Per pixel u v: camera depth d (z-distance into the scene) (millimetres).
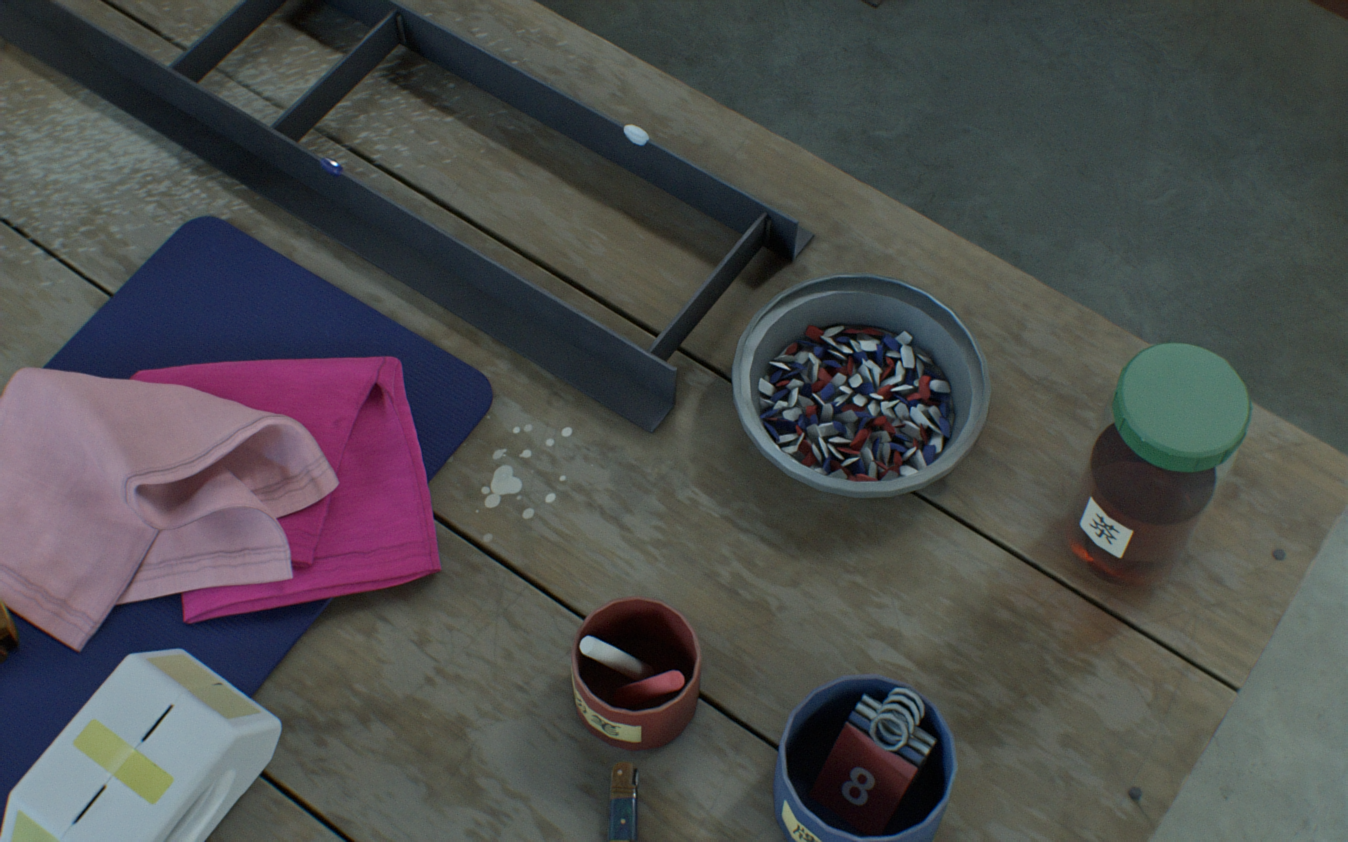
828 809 987
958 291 1167
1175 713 1018
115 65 1253
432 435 1104
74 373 1102
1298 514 1084
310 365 1106
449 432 1106
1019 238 2192
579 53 1270
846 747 971
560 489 1092
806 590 1058
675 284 1169
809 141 2267
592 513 1083
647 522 1080
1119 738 1011
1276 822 1815
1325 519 1082
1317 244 2191
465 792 994
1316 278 2164
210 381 1102
